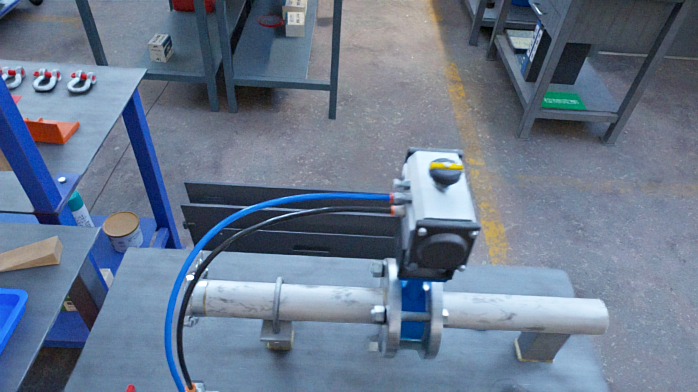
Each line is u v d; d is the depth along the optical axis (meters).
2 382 0.751
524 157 2.539
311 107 2.748
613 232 2.185
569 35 2.284
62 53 3.001
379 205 1.361
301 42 2.836
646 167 2.543
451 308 0.792
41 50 3.012
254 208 0.621
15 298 0.832
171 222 1.822
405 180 0.632
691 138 2.762
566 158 2.555
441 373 0.870
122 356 0.856
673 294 1.955
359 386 0.844
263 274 1.001
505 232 2.143
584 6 2.187
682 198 2.382
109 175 2.247
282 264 1.023
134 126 1.487
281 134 2.551
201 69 2.551
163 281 0.974
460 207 0.586
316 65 3.090
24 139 0.892
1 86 0.823
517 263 2.020
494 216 2.211
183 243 1.986
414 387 0.848
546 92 2.673
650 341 1.792
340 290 0.801
